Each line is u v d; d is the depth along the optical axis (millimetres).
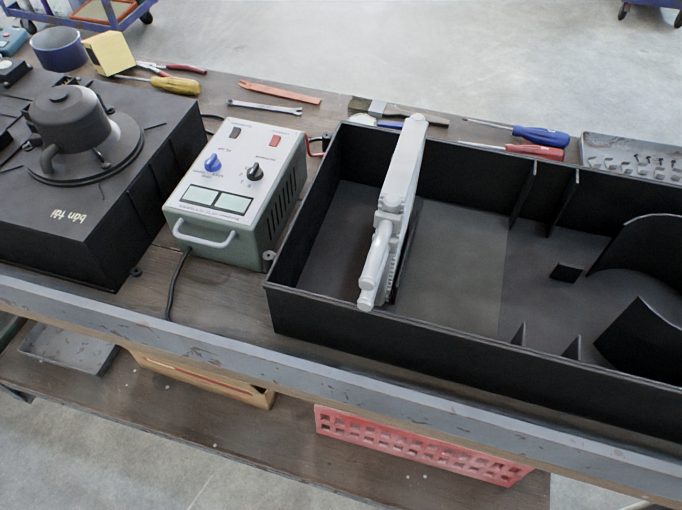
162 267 735
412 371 637
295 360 569
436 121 946
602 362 635
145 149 718
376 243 490
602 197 712
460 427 558
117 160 685
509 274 720
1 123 752
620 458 506
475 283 708
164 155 741
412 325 529
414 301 688
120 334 648
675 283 702
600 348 640
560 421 598
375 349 609
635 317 567
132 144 706
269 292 572
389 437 1140
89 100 656
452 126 953
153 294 705
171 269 733
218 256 719
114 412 1278
